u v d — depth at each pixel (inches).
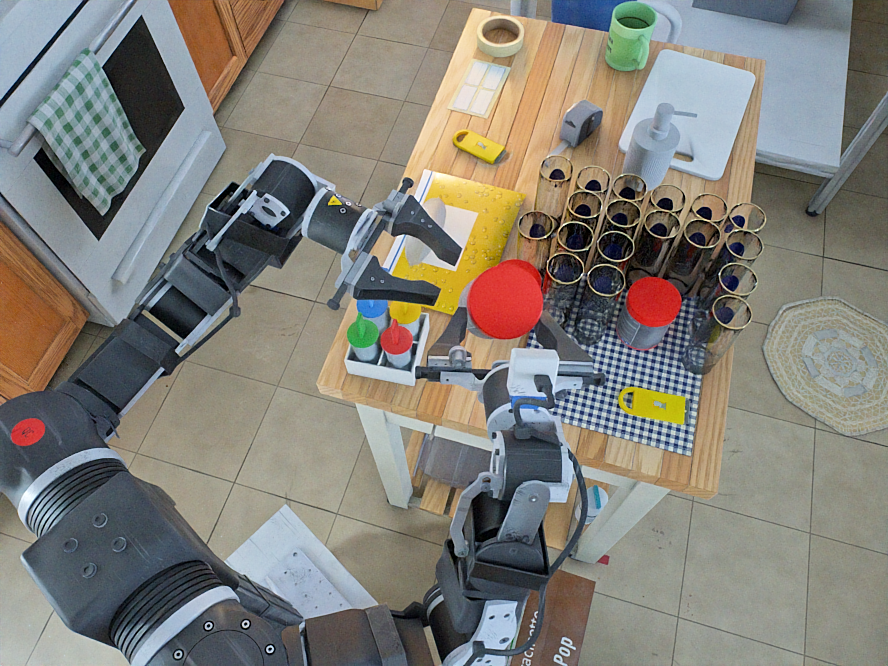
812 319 81.92
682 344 41.21
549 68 52.68
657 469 37.69
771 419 76.26
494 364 24.24
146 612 22.93
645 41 48.92
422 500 68.04
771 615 66.79
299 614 49.08
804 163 82.47
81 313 77.82
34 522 25.00
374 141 96.99
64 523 23.55
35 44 59.56
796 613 66.82
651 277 39.04
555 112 50.49
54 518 24.54
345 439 76.17
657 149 42.69
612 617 66.99
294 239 31.07
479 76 52.33
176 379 80.07
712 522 71.09
